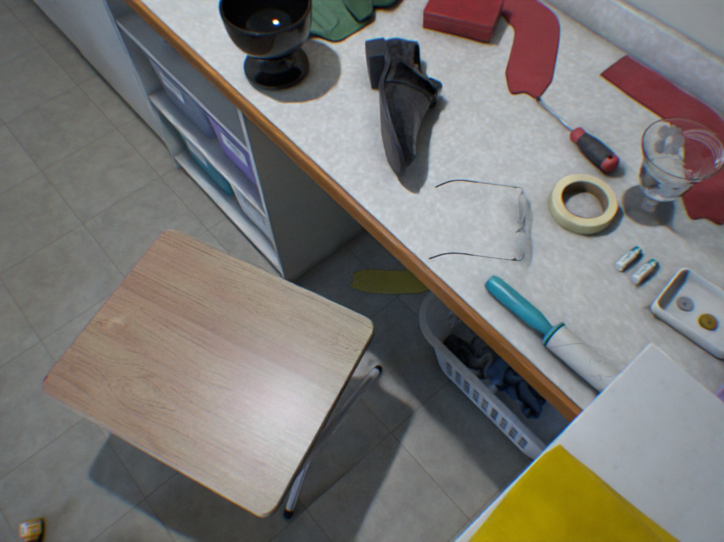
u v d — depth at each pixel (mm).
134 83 1979
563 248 969
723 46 1055
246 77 1155
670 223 990
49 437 1731
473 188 1029
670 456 514
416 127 1019
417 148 1074
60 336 1886
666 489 500
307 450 1286
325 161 1061
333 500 1640
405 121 992
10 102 2381
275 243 1743
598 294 927
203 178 2097
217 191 2069
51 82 2433
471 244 974
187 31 1231
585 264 954
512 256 962
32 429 1743
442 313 1739
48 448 1716
